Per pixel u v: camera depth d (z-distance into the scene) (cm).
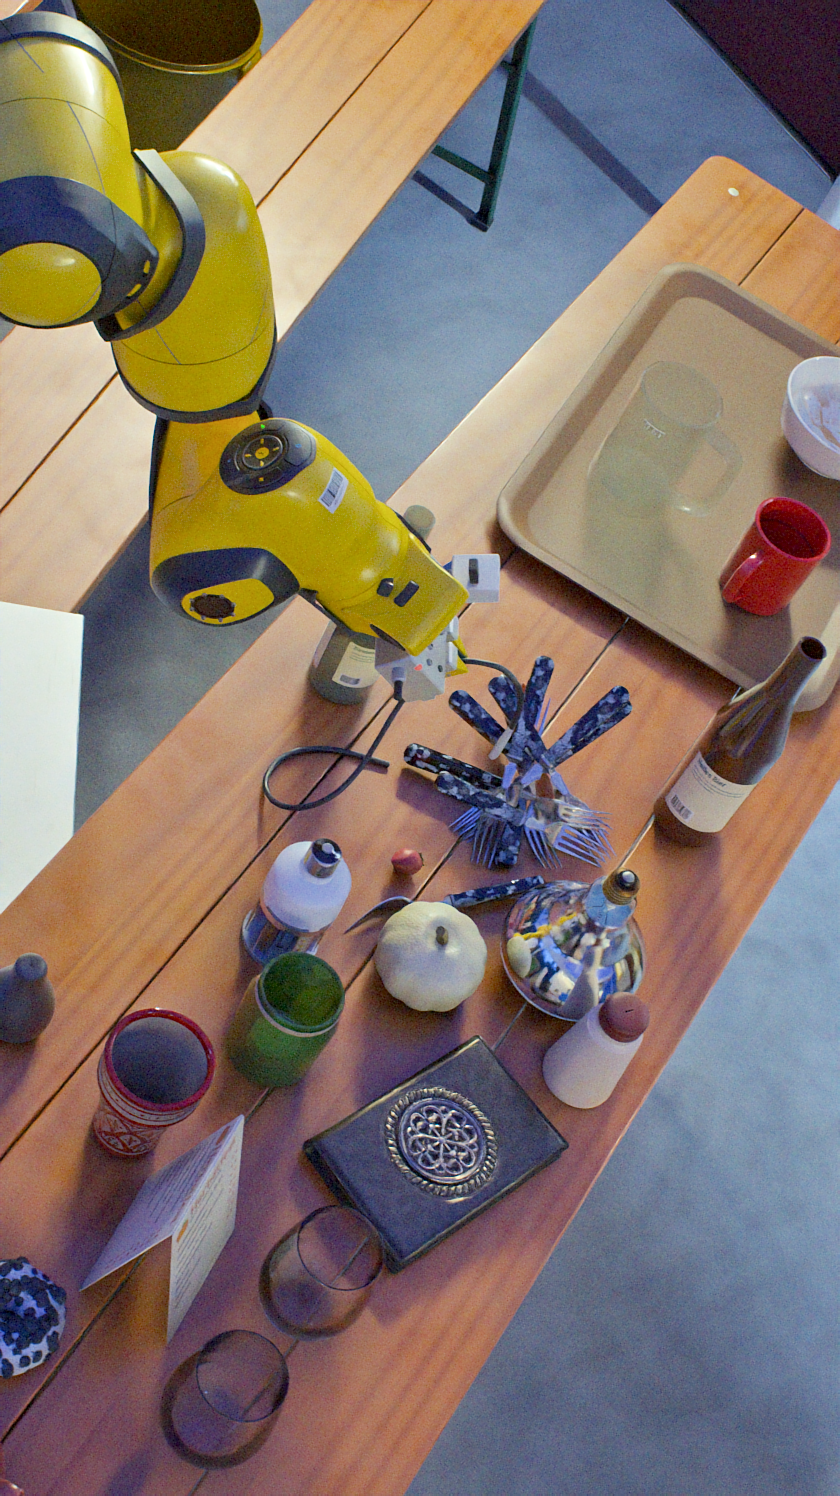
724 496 233.4
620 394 237.2
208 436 172.8
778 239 263.4
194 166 142.9
